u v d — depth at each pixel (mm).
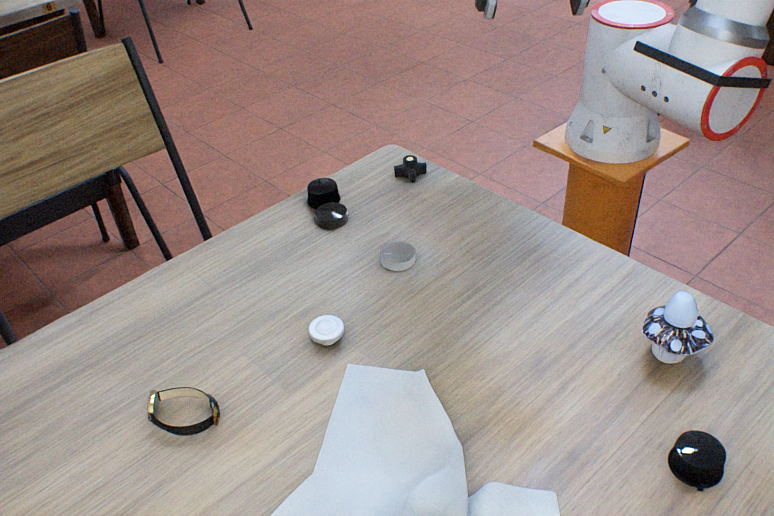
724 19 903
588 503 580
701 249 1981
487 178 2317
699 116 934
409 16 3447
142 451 645
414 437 626
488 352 714
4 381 722
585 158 1139
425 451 616
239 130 2663
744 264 1922
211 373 714
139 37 3438
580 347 712
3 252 2157
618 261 810
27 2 1624
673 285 774
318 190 917
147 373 719
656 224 2079
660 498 580
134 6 3782
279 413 670
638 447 618
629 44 1012
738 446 613
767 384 663
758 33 905
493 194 927
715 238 2014
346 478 606
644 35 1002
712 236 2022
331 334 720
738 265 1921
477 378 689
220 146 2578
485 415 654
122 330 769
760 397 652
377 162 1005
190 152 2557
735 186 2203
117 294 816
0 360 745
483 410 659
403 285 800
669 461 603
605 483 593
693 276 1897
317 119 2694
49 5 1631
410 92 2823
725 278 1884
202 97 2895
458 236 863
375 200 932
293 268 834
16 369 734
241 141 2598
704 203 2145
